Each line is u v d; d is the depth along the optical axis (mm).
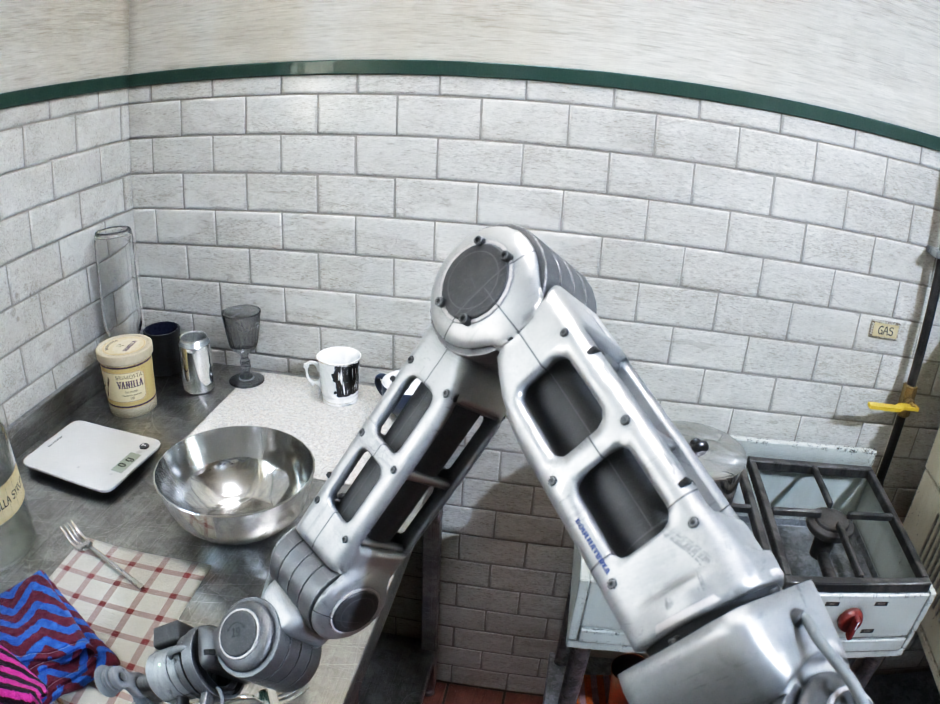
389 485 473
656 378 1290
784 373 1234
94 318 1270
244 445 1026
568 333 411
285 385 1358
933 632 1005
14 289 1017
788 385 1241
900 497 1283
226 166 1280
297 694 665
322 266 1328
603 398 382
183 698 511
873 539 1120
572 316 419
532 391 431
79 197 1166
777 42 1001
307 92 1195
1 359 1003
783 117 1050
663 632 313
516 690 1712
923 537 1142
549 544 1490
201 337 1317
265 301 1382
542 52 1096
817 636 275
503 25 1088
